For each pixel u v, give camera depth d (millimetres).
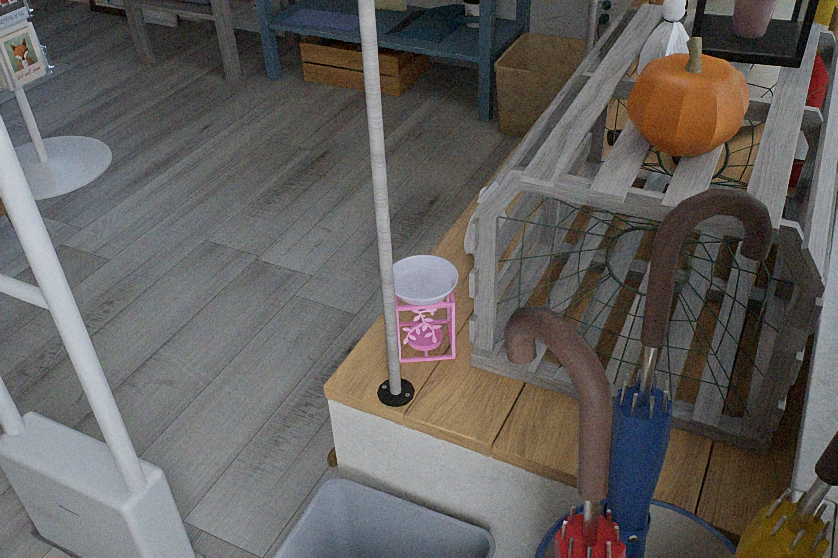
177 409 1677
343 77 2886
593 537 629
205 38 3344
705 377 1044
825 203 885
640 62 1058
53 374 1772
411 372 1111
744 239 670
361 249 2111
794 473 842
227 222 2234
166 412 1671
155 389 1725
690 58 870
